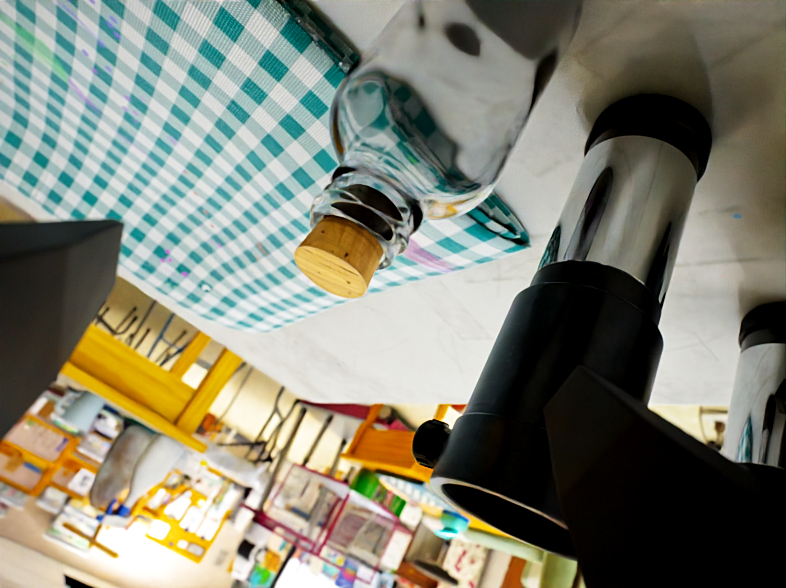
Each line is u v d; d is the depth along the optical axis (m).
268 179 0.251
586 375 0.077
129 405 1.468
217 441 7.667
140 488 1.496
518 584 3.015
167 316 3.888
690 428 1.817
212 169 0.277
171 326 4.096
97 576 6.624
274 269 0.330
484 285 0.271
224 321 0.420
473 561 4.018
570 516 0.072
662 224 0.130
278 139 0.225
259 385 4.408
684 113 0.146
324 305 0.356
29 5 0.232
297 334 0.468
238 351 0.615
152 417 1.494
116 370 1.510
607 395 0.072
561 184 0.194
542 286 0.123
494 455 0.100
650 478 0.062
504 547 1.802
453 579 3.626
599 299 0.115
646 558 0.060
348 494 2.907
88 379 1.426
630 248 0.124
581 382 0.078
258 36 0.185
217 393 1.640
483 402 0.111
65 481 6.610
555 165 0.188
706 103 0.146
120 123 0.281
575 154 0.180
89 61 0.247
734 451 0.173
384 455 1.704
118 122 0.281
